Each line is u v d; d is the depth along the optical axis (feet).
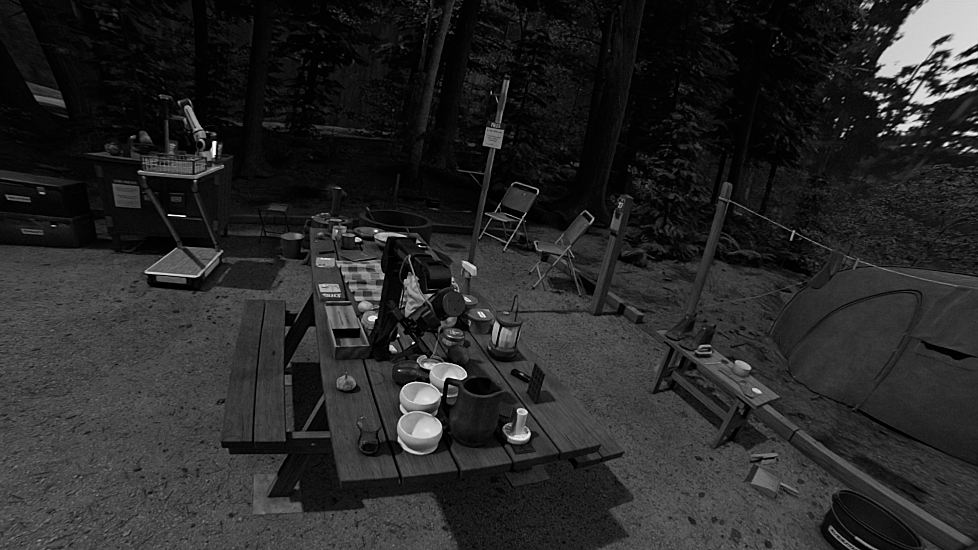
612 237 13.276
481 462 3.581
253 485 5.202
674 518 6.149
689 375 11.266
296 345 7.768
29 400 5.588
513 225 18.328
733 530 5.908
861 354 10.773
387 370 4.619
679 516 6.200
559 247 16.169
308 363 8.462
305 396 7.459
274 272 12.313
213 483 4.993
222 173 11.862
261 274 11.974
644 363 11.508
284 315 7.210
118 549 3.990
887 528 5.762
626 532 5.804
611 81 26.068
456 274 15.265
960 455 9.004
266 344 6.228
